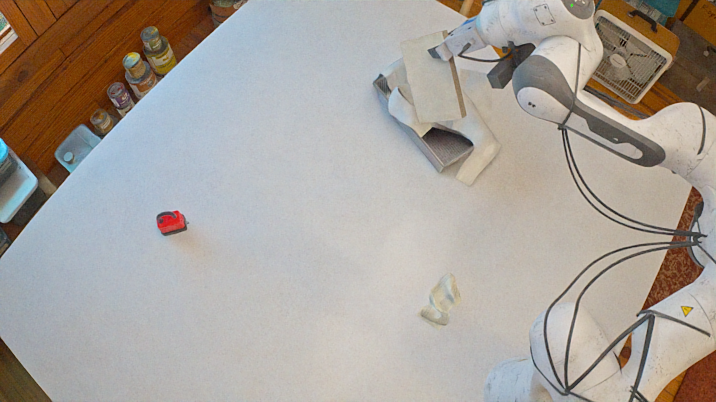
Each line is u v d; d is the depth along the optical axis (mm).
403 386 982
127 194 1126
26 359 958
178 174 1150
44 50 1520
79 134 1662
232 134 1195
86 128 1672
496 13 758
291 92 1246
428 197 1145
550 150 1204
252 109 1224
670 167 695
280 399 964
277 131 1201
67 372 956
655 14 1892
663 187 1175
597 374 627
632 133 666
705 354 613
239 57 1286
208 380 972
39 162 1818
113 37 1809
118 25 1794
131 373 967
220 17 1926
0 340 1615
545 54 705
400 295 1056
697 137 646
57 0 1444
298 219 1116
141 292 1037
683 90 2102
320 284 1060
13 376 1565
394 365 998
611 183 1174
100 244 1075
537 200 1150
